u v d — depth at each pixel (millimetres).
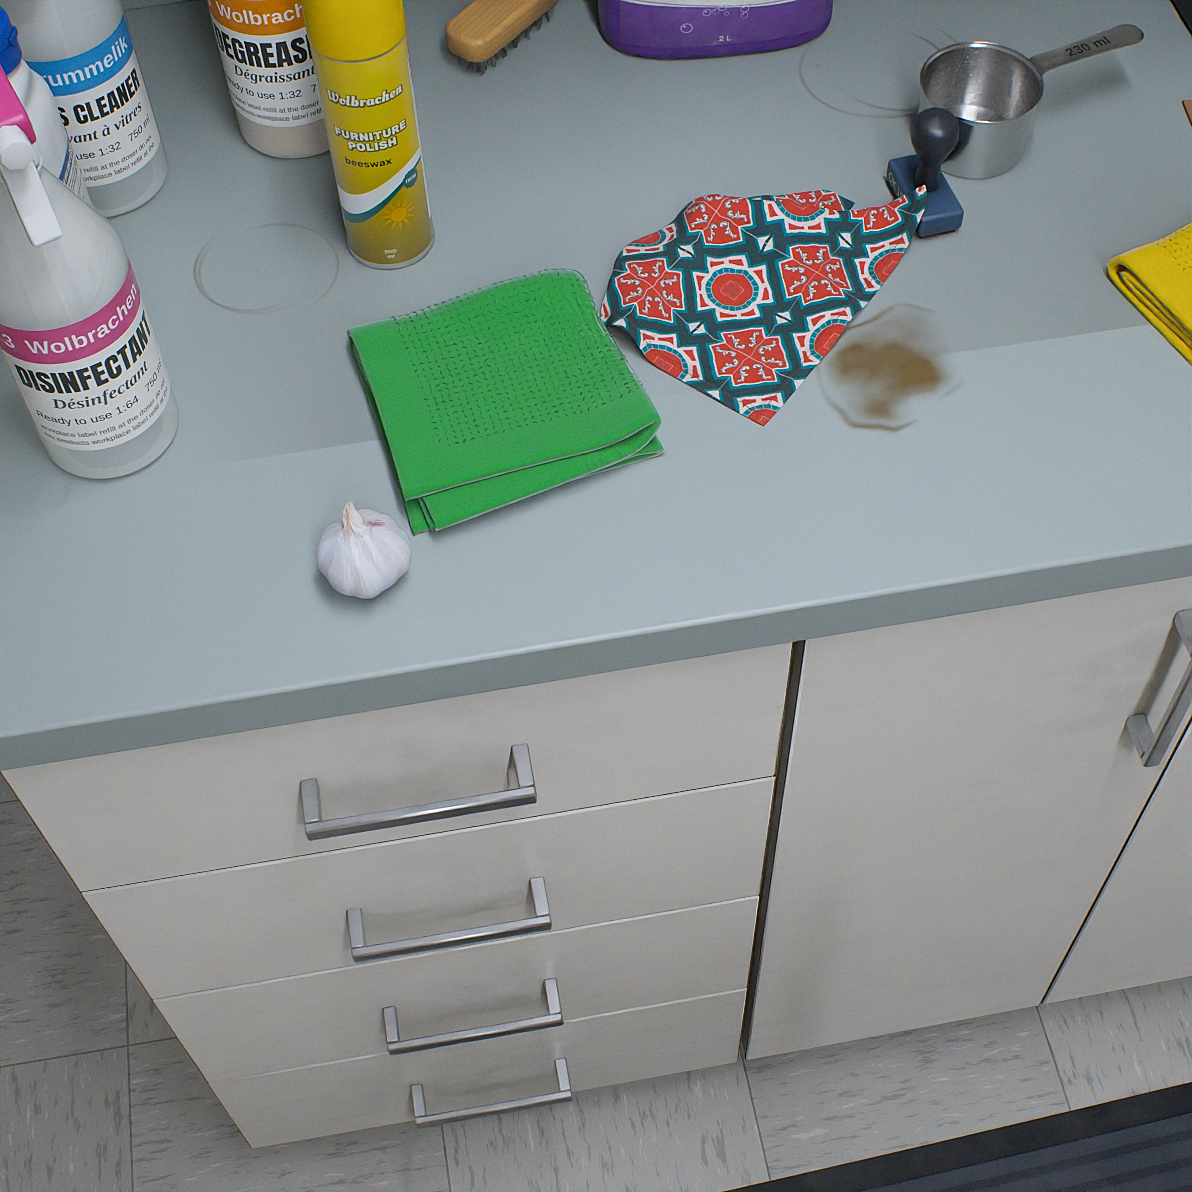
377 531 918
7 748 910
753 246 1071
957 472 982
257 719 930
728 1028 1520
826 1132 1664
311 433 1009
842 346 1036
